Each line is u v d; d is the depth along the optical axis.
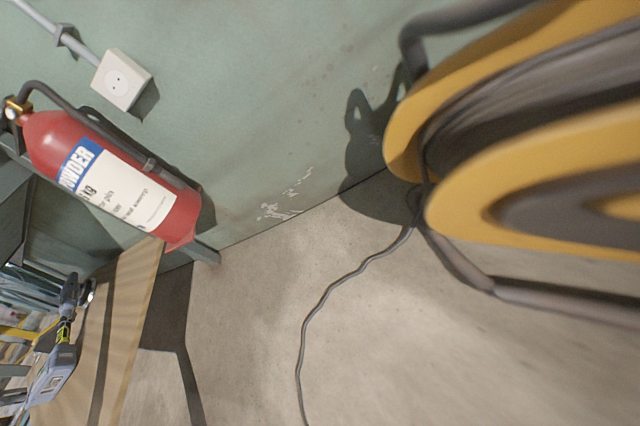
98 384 0.361
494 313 0.222
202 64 0.332
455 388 0.216
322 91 0.338
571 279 0.214
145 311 0.430
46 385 0.450
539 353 0.204
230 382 0.406
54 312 2.654
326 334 0.333
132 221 0.384
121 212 0.367
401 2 0.234
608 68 0.137
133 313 0.438
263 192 0.527
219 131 0.418
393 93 0.318
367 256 0.360
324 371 0.299
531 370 0.203
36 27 0.301
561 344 0.202
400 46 0.189
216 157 0.464
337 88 0.330
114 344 0.414
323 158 0.435
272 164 0.462
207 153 0.459
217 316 0.570
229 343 0.480
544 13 0.147
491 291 0.224
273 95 0.355
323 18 0.262
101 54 0.331
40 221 0.785
